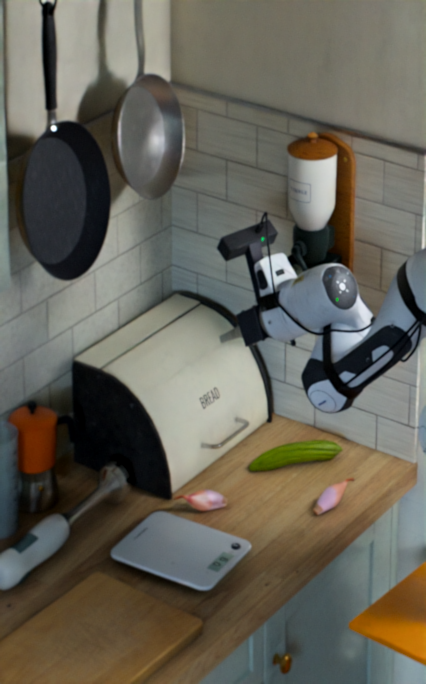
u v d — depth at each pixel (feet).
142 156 12.382
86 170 11.889
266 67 12.575
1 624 10.987
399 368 12.656
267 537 11.939
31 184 11.496
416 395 12.645
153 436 12.166
